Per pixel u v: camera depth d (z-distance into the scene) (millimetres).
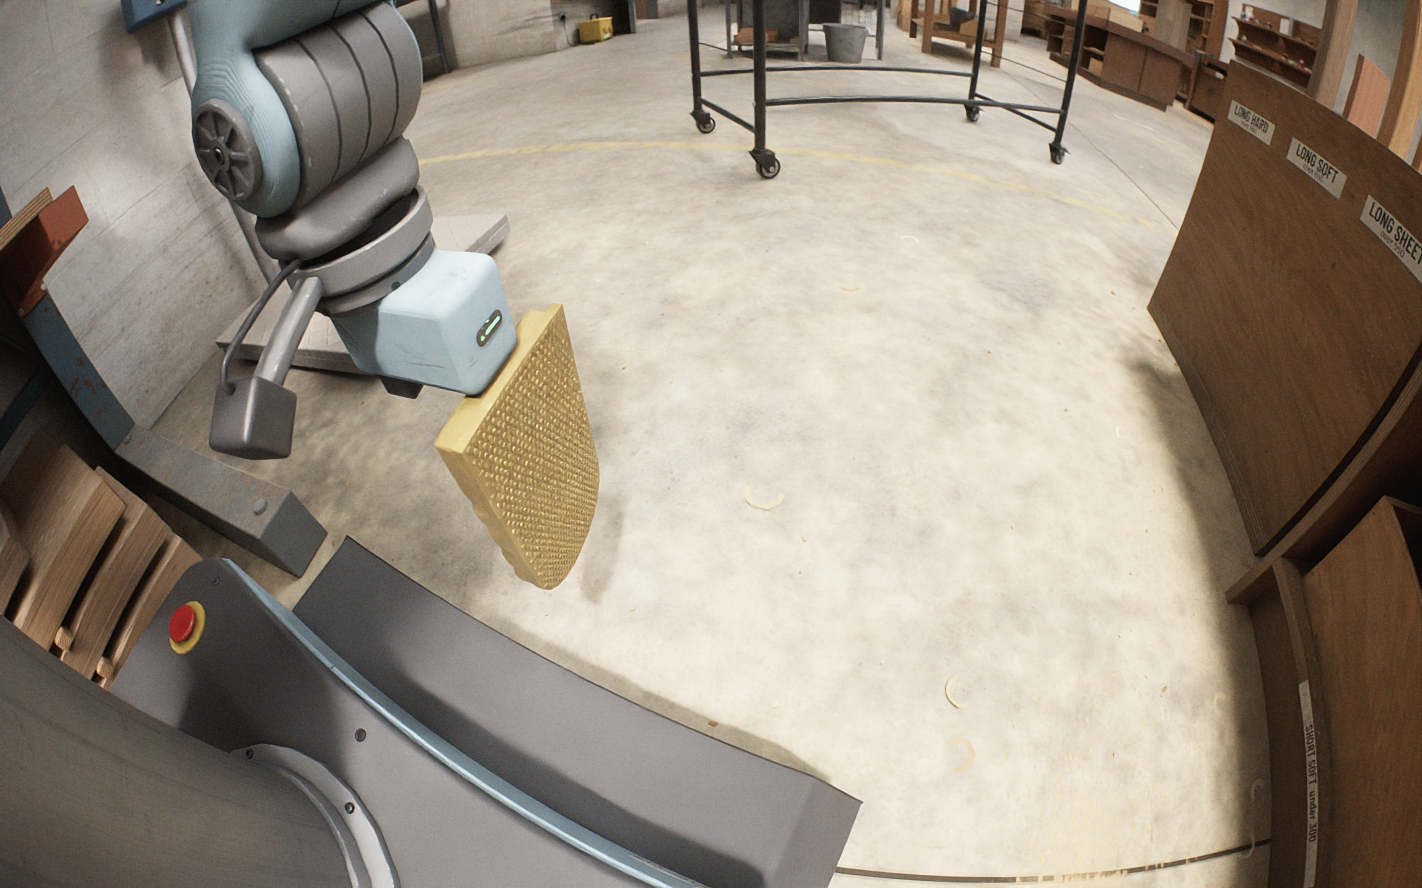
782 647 527
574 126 1802
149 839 81
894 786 423
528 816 239
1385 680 177
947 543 592
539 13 3480
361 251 166
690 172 1359
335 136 130
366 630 410
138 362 774
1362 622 237
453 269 195
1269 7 2163
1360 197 257
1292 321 450
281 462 735
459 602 573
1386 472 245
